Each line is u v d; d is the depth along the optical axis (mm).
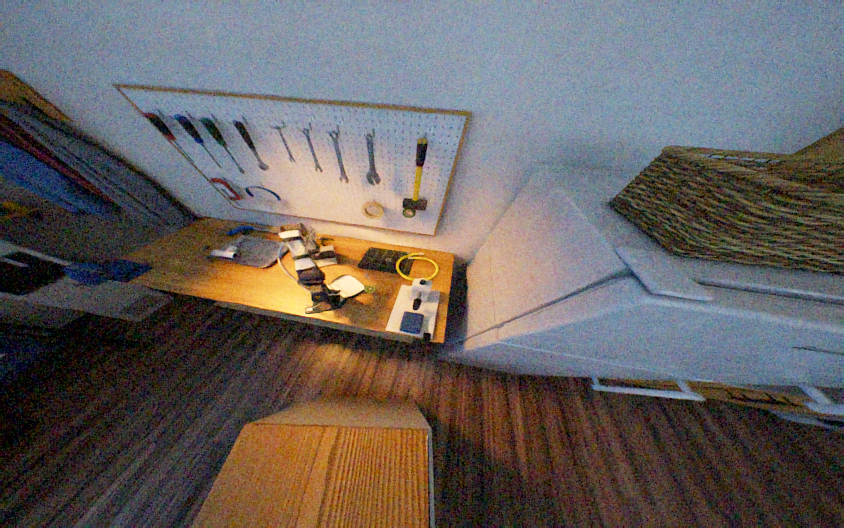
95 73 648
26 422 1078
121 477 963
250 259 1047
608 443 1145
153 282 907
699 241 255
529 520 926
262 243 1149
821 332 217
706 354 342
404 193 825
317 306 699
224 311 1649
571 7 380
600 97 481
